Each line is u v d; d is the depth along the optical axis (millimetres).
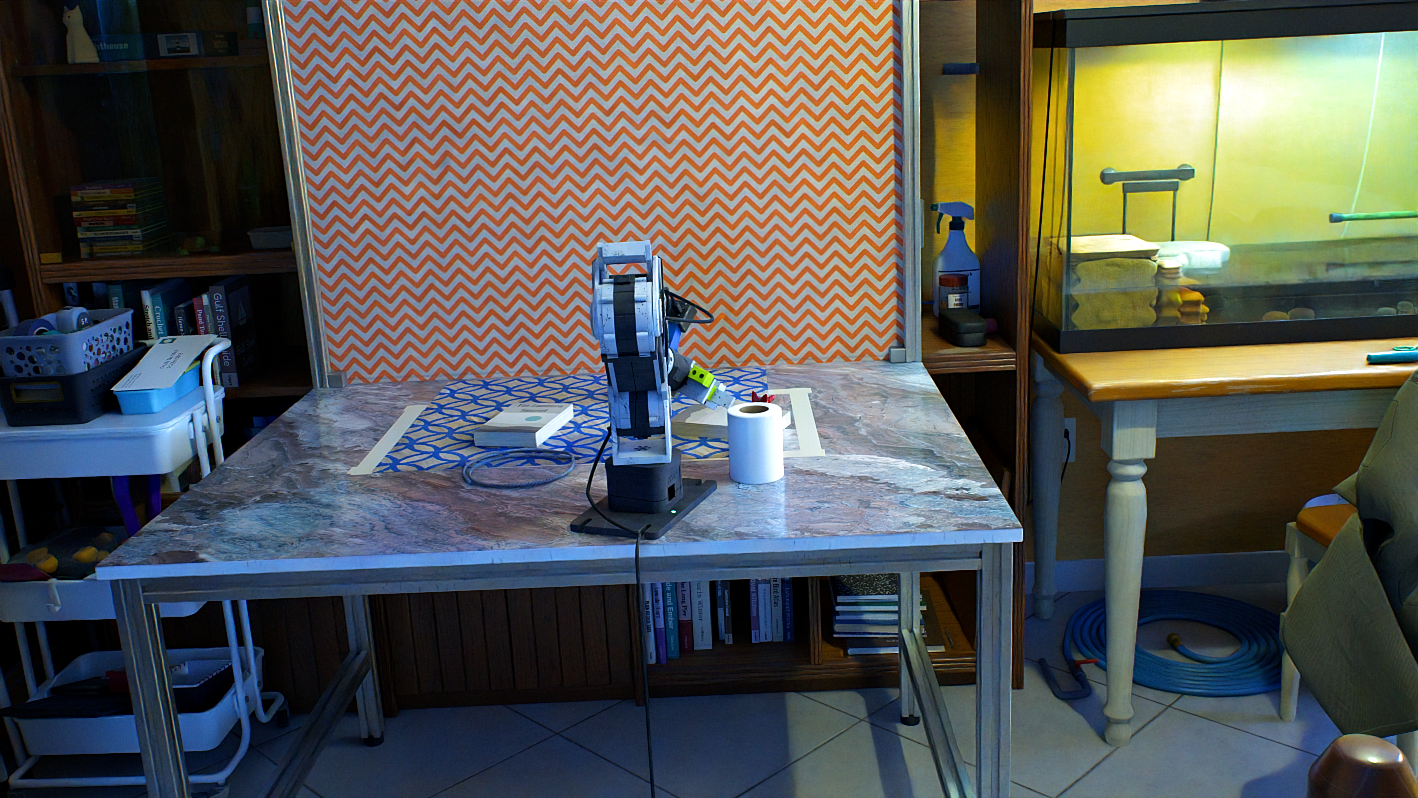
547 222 2446
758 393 2308
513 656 2768
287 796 2155
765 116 2392
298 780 2202
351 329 2503
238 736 2751
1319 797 814
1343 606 2053
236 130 2910
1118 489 2404
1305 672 2083
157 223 2694
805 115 2391
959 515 1673
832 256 2458
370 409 2334
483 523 1730
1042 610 3106
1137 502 2398
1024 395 2615
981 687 1689
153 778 1732
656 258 1577
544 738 2681
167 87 2885
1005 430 2749
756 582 2849
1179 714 2652
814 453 1956
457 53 2368
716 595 2957
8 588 2376
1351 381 2288
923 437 2009
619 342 1498
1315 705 2661
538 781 2523
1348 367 2320
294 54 2370
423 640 2757
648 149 2409
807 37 2355
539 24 2353
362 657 2593
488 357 2515
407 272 2473
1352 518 2071
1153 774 2444
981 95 2835
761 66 2369
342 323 2500
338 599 2732
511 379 2499
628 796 2456
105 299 2631
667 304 1797
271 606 2735
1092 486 3198
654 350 1522
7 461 2315
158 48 2613
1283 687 2588
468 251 2462
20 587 2375
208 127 2908
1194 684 2738
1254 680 2751
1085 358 2477
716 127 2398
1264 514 3219
